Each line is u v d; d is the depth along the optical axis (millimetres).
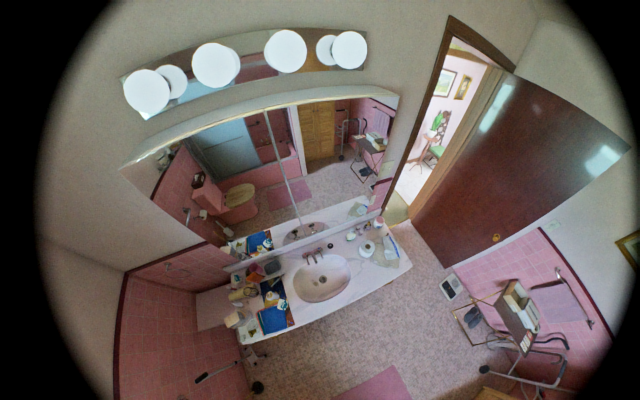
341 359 1199
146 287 584
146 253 497
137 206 347
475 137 980
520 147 689
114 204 285
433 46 380
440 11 277
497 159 874
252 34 206
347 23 274
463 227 1359
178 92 214
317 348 1259
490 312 1258
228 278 1075
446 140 3086
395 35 328
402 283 1676
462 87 1957
